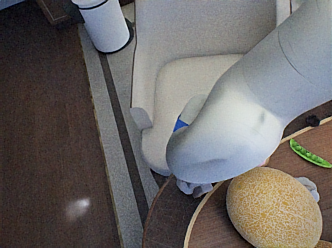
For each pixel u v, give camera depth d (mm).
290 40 230
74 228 1339
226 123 275
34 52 2161
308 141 579
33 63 2092
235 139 270
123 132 1562
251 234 431
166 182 609
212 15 964
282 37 239
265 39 266
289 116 274
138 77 935
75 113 1725
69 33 2179
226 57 1079
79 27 2188
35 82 1972
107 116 1650
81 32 2147
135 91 917
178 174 373
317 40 209
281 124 280
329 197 516
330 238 483
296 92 241
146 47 984
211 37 1036
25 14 2492
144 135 996
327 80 220
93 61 1937
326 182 530
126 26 1910
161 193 598
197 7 948
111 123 1616
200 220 550
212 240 526
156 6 941
